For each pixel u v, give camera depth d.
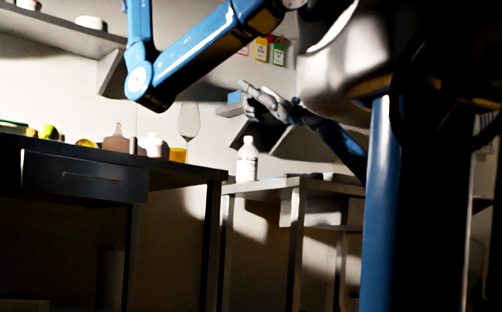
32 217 2.515
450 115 1.399
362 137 3.530
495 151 4.199
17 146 1.769
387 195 1.355
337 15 1.476
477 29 1.328
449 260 1.416
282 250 3.238
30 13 2.247
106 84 2.602
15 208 2.477
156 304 2.837
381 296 1.354
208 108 2.960
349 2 1.449
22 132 1.877
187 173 2.078
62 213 2.582
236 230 3.072
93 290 2.667
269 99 2.102
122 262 2.295
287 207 2.978
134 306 2.776
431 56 1.275
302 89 1.555
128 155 1.957
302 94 1.563
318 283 3.384
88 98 2.631
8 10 2.206
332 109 1.521
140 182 1.963
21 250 2.495
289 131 3.052
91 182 1.873
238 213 3.076
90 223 2.650
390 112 0.840
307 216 2.862
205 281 2.160
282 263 3.241
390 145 1.356
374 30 1.324
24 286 2.506
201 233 2.960
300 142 3.282
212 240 2.160
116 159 1.935
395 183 1.348
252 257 3.132
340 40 1.412
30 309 1.985
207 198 2.176
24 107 2.487
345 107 1.485
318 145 3.352
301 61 1.550
